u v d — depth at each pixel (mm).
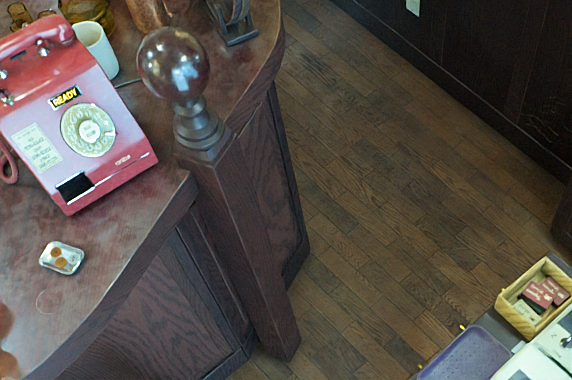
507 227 2511
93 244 1288
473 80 2575
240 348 2203
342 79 2772
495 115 2608
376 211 2535
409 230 2505
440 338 2344
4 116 1143
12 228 1300
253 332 2249
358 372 2296
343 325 2361
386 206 2544
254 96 1472
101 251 1282
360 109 2715
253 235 1600
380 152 2636
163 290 1667
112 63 1412
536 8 2096
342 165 2613
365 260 2457
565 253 2471
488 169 2608
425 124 2688
